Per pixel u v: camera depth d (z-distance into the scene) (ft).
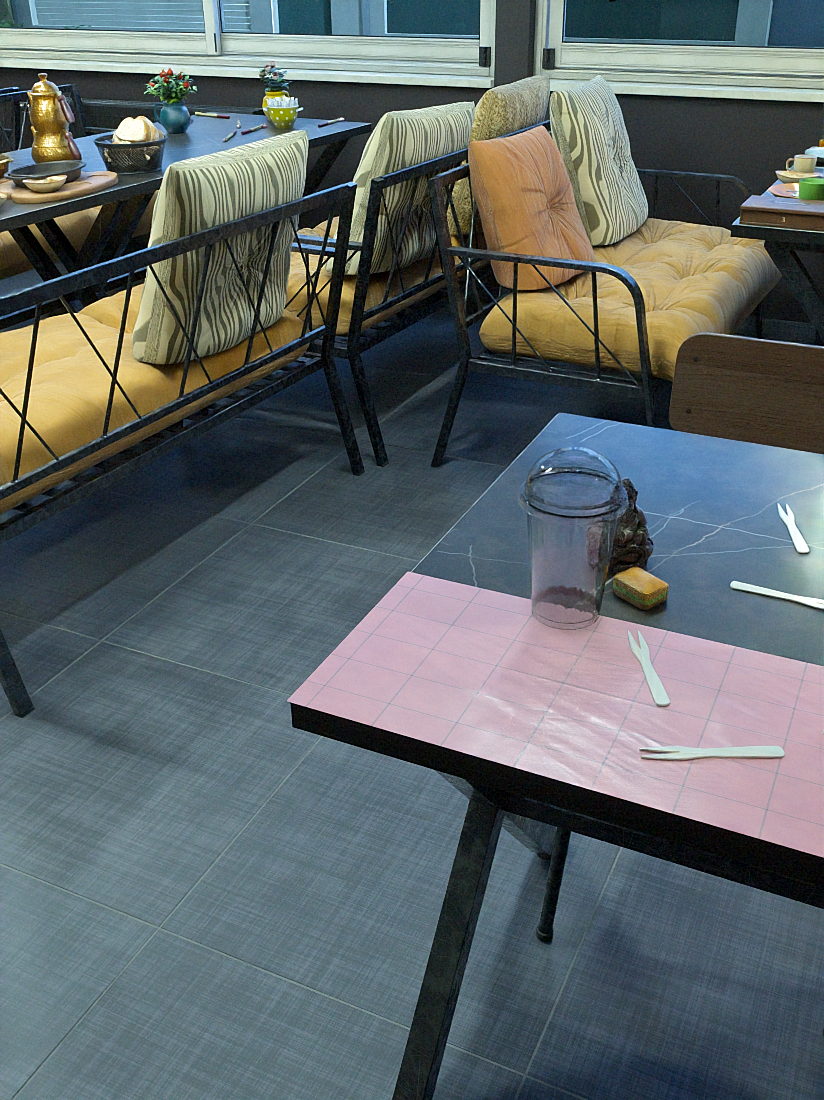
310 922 5.602
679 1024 5.054
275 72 13.225
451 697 3.226
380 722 3.126
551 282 9.704
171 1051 4.960
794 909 5.642
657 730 3.081
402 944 5.473
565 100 10.620
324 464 10.489
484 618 3.598
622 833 4.468
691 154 13.098
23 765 6.696
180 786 6.514
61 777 6.596
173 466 10.487
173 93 12.573
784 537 4.064
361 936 5.520
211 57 15.437
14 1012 5.150
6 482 7.048
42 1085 4.819
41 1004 5.187
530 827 5.265
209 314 8.209
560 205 10.104
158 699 7.265
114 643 7.851
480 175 9.439
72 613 8.208
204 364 8.582
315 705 3.199
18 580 8.642
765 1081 4.798
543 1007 5.142
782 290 13.350
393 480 10.163
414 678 3.311
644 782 2.893
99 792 6.476
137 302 9.655
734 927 5.544
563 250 9.867
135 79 15.888
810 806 2.806
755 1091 4.757
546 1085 4.793
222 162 7.718
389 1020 5.092
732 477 4.518
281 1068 4.879
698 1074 4.831
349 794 6.437
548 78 12.027
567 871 5.888
